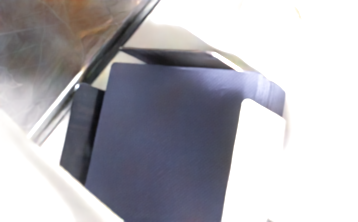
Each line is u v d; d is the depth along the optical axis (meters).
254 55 0.375
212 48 0.396
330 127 0.334
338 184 0.324
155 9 0.435
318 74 0.346
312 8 0.316
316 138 0.338
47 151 0.468
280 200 0.342
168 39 0.421
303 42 0.353
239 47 0.383
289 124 0.350
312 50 0.352
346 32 0.342
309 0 0.314
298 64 0.355
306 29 0.353
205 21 0.405
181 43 0.413
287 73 0.358
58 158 0.459
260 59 0.372
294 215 0.335
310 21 0.321
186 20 0.415
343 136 0.328
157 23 0.430
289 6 0.351
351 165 0.322
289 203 0.338
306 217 0.330
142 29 0.438
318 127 0.338
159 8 0.433
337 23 0.319
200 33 0.405
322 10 0.315
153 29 0.431
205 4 0.408
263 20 0.358
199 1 0.412
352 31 0.340
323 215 0.325
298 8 0.327
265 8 0.354
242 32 0.385
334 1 0.312
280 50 0.365
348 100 0.332
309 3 0.315
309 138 0.340
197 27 0.408
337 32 0.345
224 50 0.390
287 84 0.356
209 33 0.400
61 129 0.464
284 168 0.345
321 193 0.328
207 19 0.404
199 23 0.407
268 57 0.369
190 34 0.410
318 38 0.351
